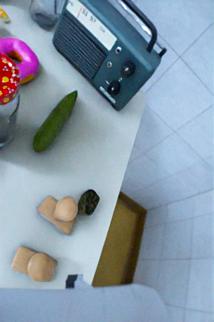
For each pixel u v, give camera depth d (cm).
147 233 114.9
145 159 90.4
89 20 35.0
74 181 33.6
